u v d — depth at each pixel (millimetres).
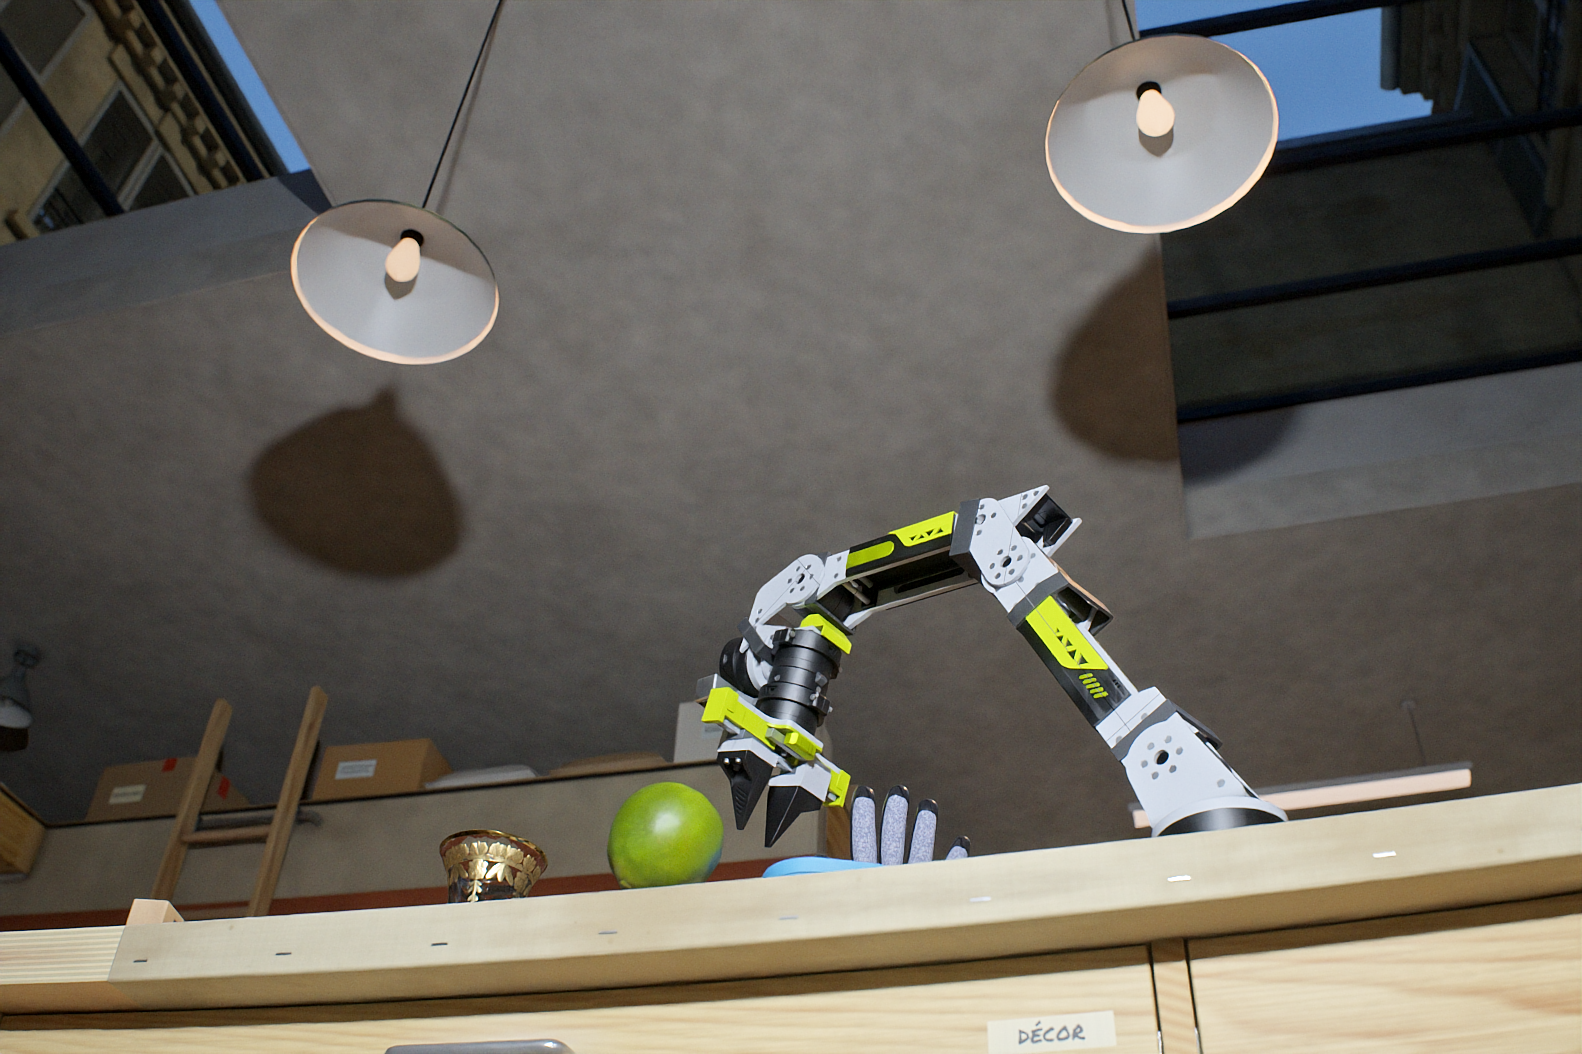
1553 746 5186
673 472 4192
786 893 811
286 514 4383
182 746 5431
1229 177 2106
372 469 4218
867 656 4843
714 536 4400
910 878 798
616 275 3652
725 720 1253
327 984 865
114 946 902
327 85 3248
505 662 4930
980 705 5045
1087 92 2065
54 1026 922
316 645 4895
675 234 3551
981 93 3228
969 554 1238
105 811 4468
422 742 4343
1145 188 2158
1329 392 4583
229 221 3929
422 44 3166
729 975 830
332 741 5359
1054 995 777
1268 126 2022
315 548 4502
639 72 3211
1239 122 2064
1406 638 4703
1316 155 3908
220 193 4060
